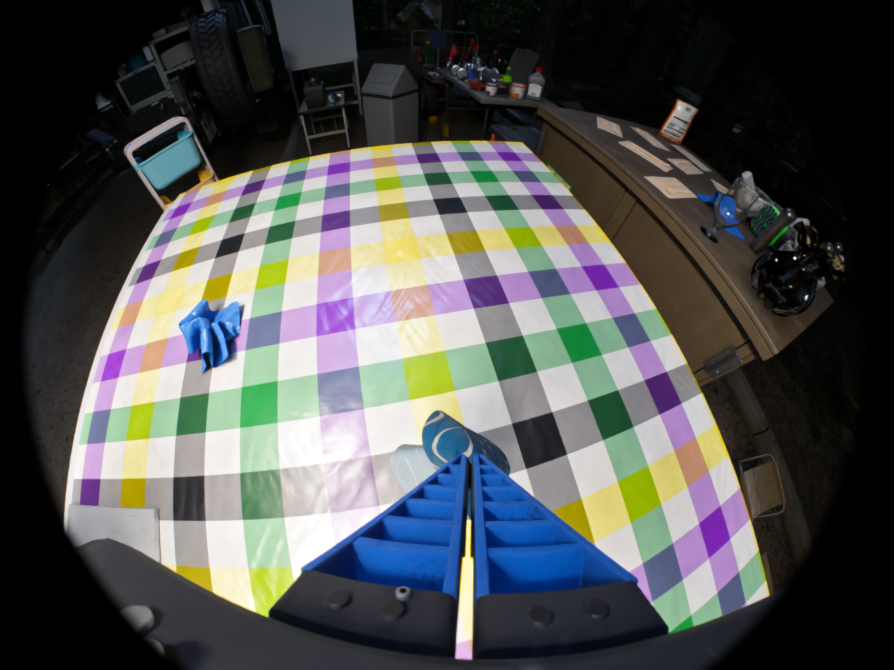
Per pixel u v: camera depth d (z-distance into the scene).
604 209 0.777
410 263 0.534
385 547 0.055
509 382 0.425
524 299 0.507
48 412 0.897
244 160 2.373
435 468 0.166
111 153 1.398
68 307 1.322
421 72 2.444
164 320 0.438
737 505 0.319
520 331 0.472
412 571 0.053
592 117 0.850
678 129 0.835
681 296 0.587
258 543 0.282
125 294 0.465
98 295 1.403
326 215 0.603
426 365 0.431
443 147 0.812
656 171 0.642
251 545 0.279
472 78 1.739
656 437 0.387
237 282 0.493
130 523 0.242
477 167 0.751
